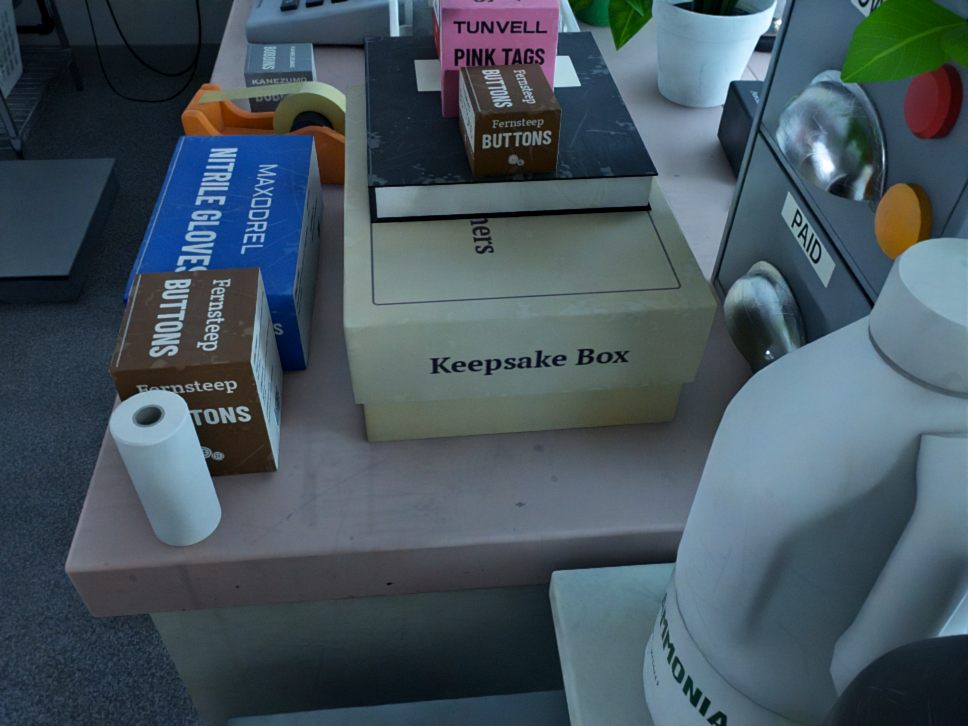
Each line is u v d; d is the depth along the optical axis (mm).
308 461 496
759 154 532
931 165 360
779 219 508
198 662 562
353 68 862
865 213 413
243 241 541
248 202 573
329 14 868
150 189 2229
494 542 462
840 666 290
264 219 559
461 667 603
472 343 451
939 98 340
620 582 443
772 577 275
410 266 469
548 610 558
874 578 283
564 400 499
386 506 474
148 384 429
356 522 466
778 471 258
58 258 1876
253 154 617
